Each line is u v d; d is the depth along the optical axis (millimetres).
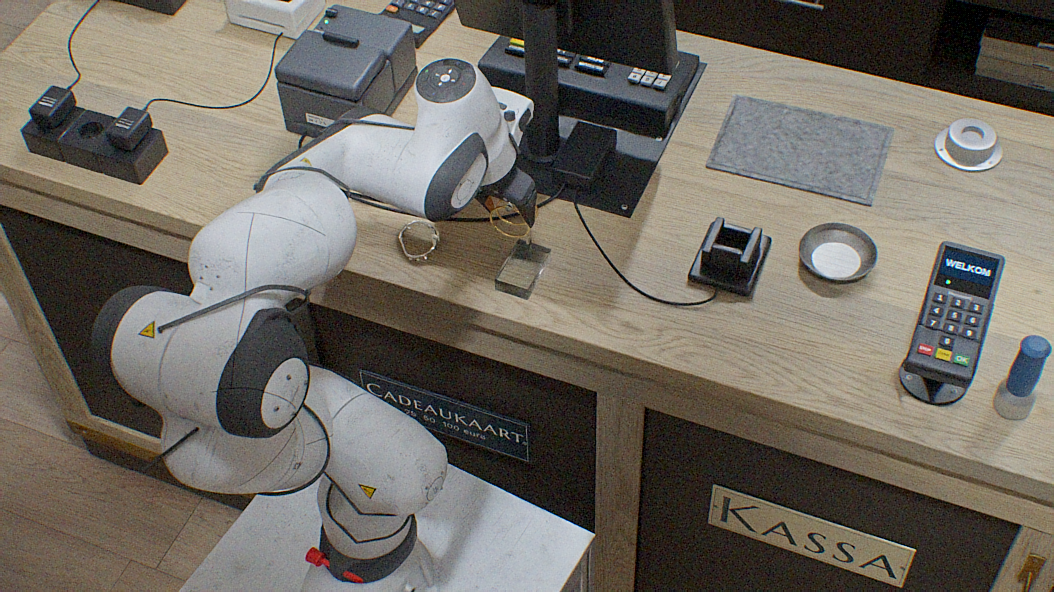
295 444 1381
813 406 1776
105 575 2719
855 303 1886
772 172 2054
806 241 1945
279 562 1848
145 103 2218
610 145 2063
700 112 2153
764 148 2088
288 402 1238
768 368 1819
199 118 2189
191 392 1230
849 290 1902
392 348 2132
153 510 2815
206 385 1222
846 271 1920
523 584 1812
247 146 2142
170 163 2123
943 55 3475
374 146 1543
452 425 2199
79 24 2355
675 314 1886
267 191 1334
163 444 1321
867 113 2137
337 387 1556
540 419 2110
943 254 1722
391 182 1536
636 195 2032
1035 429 1739
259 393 1212
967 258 1714
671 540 2198
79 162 2115
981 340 1655
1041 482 1692
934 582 1985
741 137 2106
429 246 1987
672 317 1883
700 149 2098
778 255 1950
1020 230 1963
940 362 1656
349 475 1517
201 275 1271
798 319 1872
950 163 2051
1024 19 3273
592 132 2074
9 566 2741
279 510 1902
